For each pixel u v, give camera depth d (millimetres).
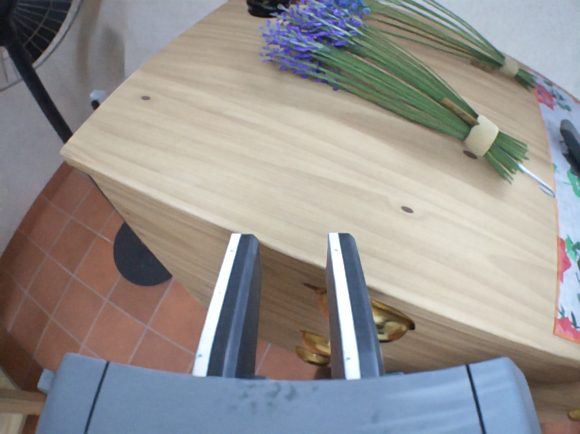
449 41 323
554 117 321
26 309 948
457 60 356
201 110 283
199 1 554
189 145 262
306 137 269
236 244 103
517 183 258
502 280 211
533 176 231
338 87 301
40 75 881
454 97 249
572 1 243
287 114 282
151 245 453
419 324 264
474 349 267
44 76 904
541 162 276
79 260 1069
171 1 570
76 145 263
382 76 252
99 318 970
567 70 345
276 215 232
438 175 256
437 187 250
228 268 92
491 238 228
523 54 378
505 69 316
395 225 231
